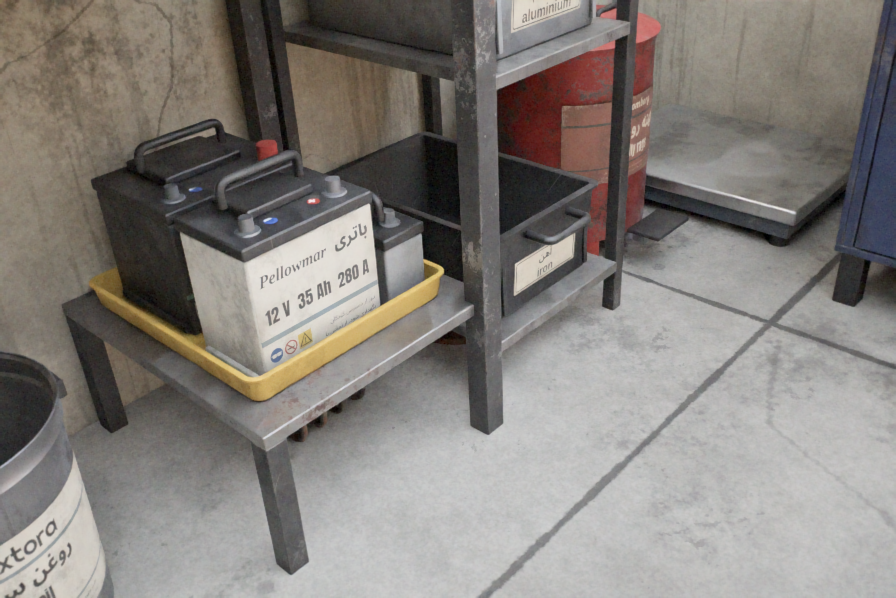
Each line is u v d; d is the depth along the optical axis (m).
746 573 1.056
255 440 0.989
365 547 1.121
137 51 1.221
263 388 1.014
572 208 1.384
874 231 1.438
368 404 1.370
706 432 1.275
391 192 1.625
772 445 1.245
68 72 1.160
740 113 2.087
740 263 1.681
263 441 0.976
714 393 1.350
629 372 1.406
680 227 1.818
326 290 1.060
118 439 1.328
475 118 1.044
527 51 1.195
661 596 1.034
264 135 1.367
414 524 1.150
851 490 1.163
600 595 1.040
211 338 1.090
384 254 1.132
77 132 1.195
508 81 1.131
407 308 1.163
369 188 1.581
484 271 1.151
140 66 1.231
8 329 1.212
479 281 1.161
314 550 1.121
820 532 1.105
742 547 1.091
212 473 1.253
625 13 1.299
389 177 1.610
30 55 1.117
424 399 1.373
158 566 1.111
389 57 1.220
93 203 1.245
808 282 1.611
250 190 1.046
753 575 1.053
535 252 1.368
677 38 2.115
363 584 1.071
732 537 1.105
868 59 1.843
